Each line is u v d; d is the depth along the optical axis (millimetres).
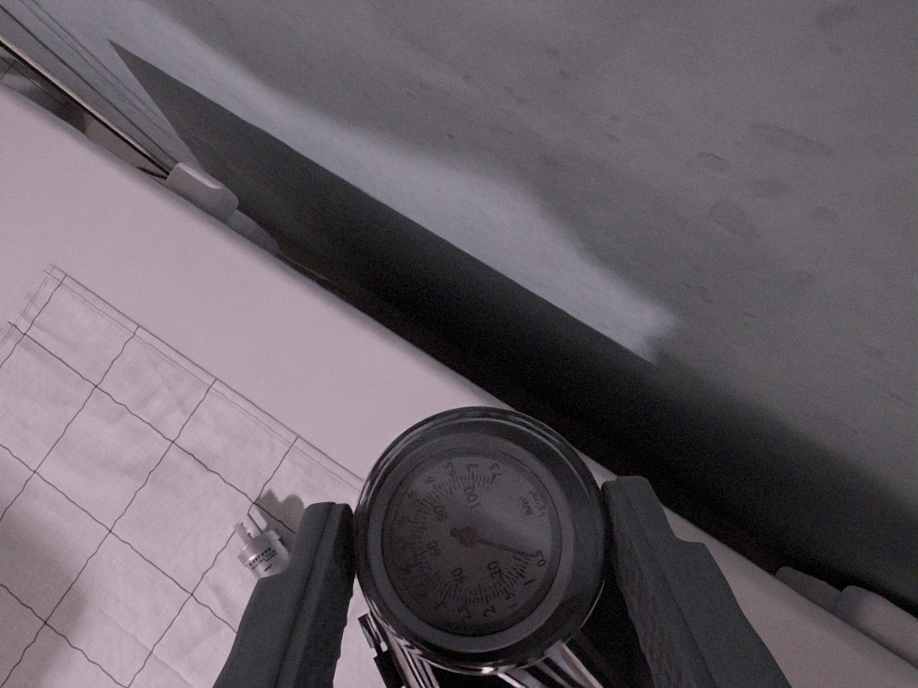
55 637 393
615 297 386
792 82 154
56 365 424
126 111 990
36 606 398
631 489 133
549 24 189
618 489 135
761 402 403
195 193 462
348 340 405
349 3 250
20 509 410
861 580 862
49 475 411
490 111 262
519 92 235
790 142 174
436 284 732
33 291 435
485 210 383
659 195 242
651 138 211
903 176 160
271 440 399
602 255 335
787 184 191
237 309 417
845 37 135
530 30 197
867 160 163
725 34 153
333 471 391
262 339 411
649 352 453
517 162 292
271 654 100
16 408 422
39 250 440
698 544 115
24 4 675
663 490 1175
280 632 104
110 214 439
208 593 387
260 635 104
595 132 228
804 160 177
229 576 387
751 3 141
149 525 398
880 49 132
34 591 399
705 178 214
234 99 504
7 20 860
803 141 170
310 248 1223
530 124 252
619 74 191
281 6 291
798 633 348
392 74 286
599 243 322
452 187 380
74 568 399
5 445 418
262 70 394
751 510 880
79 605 394
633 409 707
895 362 251
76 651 390
